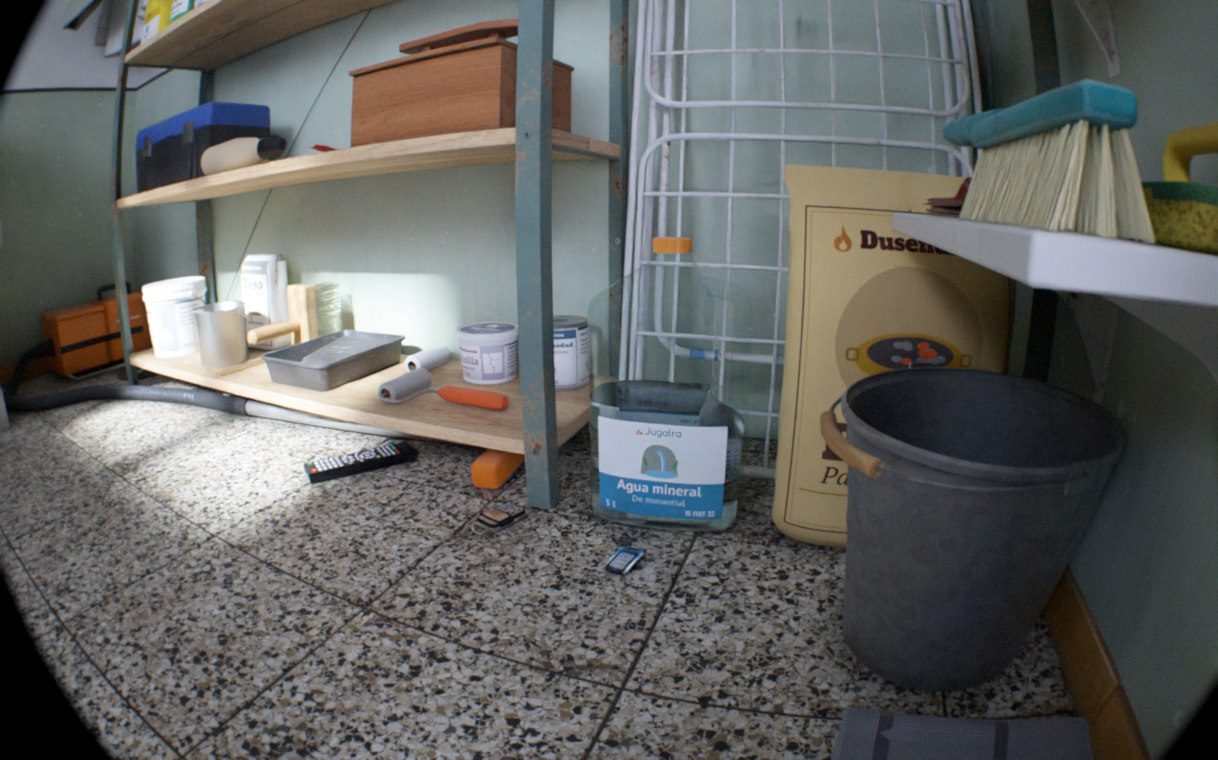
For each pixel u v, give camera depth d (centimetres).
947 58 82.0
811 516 73.2
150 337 158.2
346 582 63.2
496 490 90.7
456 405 98.6
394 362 122.0
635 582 67.8
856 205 70.4
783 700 47.3
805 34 94.7
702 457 76.2
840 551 73.1
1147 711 25.8
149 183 113.4
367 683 46.9
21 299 120.0
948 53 82.0
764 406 111.0
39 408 100.0
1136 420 41.1
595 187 112.1
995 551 38.9
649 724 45.2
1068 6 50.9
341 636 53.2
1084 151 17.6
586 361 110.1
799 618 59.8
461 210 121.5
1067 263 17.3
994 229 22.5
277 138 95.6
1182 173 28.6
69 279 141.1
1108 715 30.5
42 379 125.9
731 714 46.1
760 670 51.9
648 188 96.0
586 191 112.8
